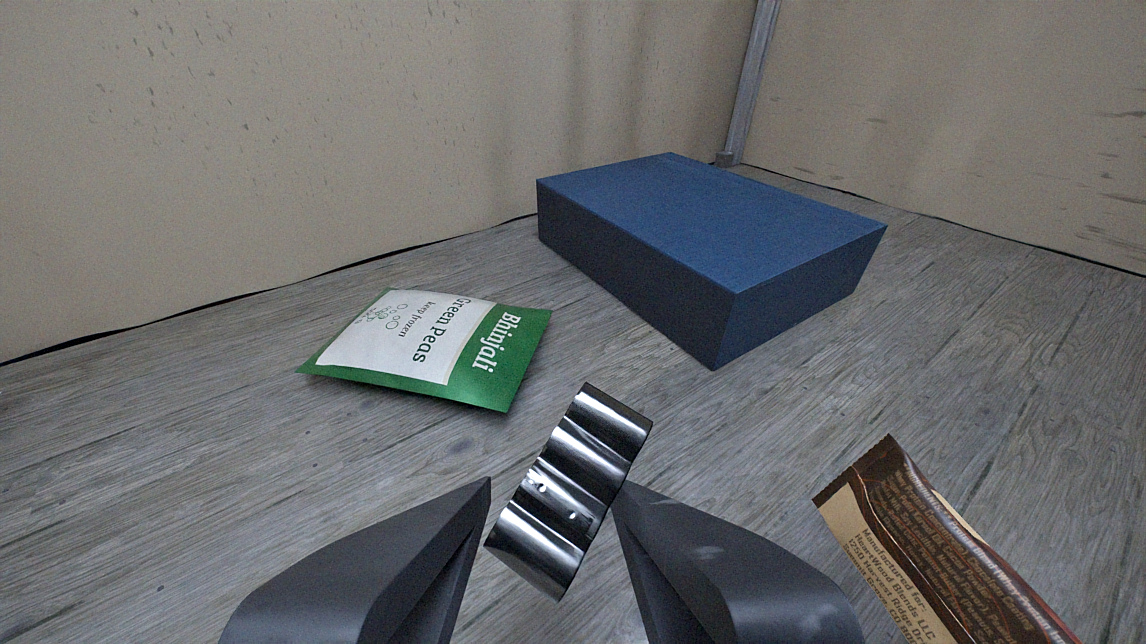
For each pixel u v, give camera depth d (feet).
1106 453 1.072
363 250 1.852
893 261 1.882
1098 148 1.761
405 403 1.196
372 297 1.631
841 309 1.580
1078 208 1.871
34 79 1.097
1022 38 1.821
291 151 1.505
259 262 1.607
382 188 1.772
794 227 1.450
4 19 1.027
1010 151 1.969
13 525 0.911
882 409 1.186
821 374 1.299
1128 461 1.053
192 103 1.285
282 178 1.524
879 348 1.399
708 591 0.222
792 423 1.145
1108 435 1.117
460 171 1.910
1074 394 1.236
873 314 1.555
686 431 1.122
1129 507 0.956
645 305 1.476
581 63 2.032
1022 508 0.953
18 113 1.105
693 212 1.553
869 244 1.475
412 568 0.246
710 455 1.062
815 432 1.121
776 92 2.708
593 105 2.196
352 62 1.494
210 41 1.245
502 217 2.184
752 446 1.084
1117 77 1.659
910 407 1.193
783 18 2.515
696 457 1.057
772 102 2.750
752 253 1.295
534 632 0.760
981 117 2.009
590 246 1.652
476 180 1.973
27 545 0.878
